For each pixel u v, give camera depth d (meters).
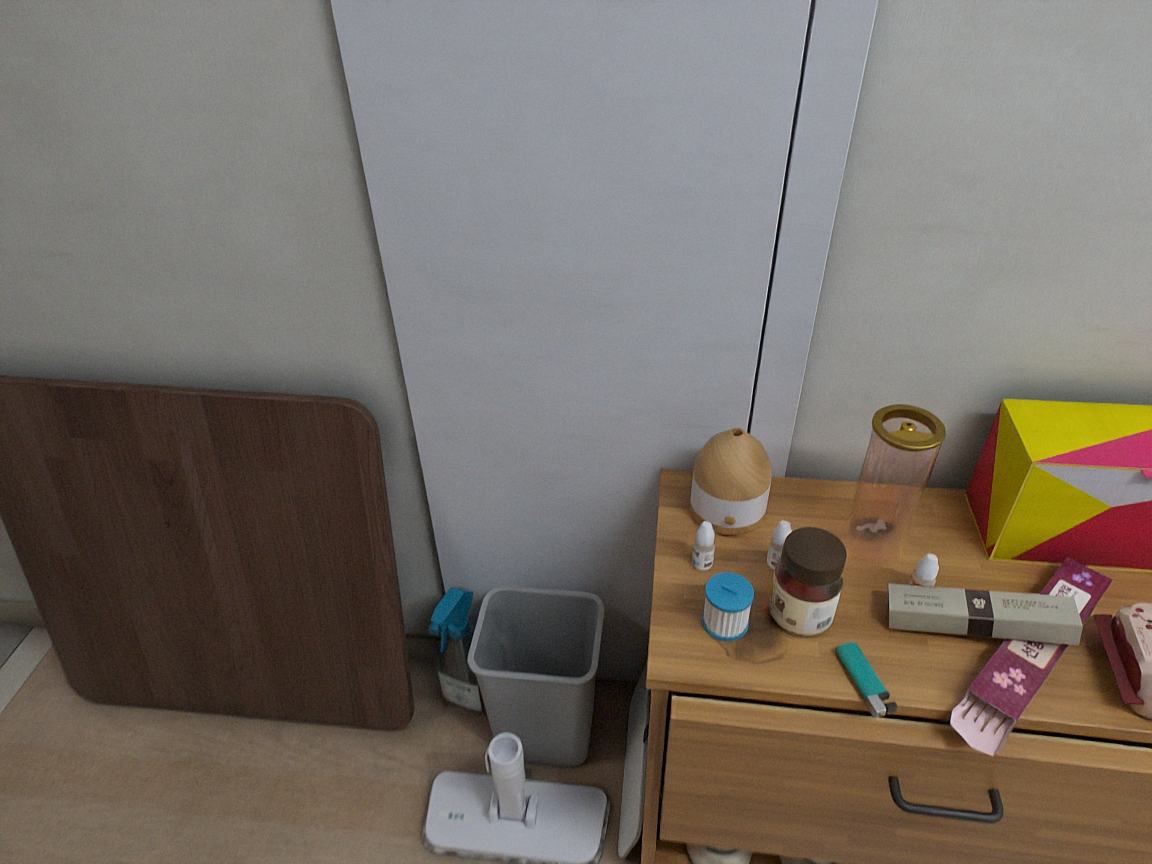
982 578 0.927
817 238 0.855
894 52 0.748
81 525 1.202
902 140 0.795
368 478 1.098
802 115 0.780
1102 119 0.764
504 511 1.172
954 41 0.737
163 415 1.090
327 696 1.315
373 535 1.144
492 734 1.334
